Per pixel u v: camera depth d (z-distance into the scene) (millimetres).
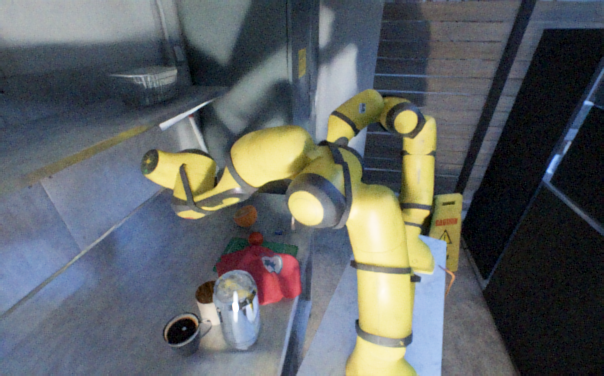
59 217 774
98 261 901
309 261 1473
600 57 1229
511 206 1767
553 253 1321
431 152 902
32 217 706
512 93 2176
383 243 486
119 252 980
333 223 470
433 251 1240
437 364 821
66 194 787
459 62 2129
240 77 1281
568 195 1291
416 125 812
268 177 551
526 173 1653
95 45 832
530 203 1703
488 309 1803
